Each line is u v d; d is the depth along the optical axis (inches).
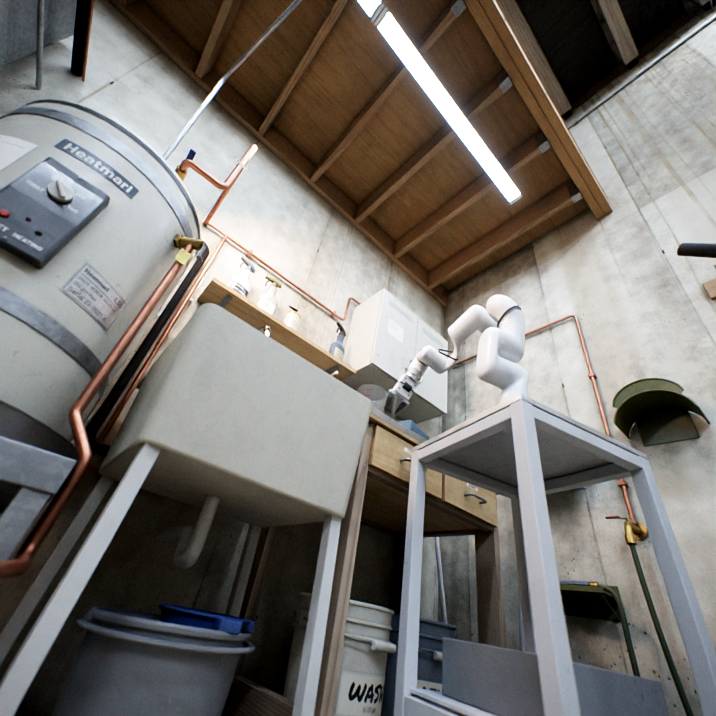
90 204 31.17
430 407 80.05
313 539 59.95
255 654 48.24
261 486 31.12
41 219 28.23
